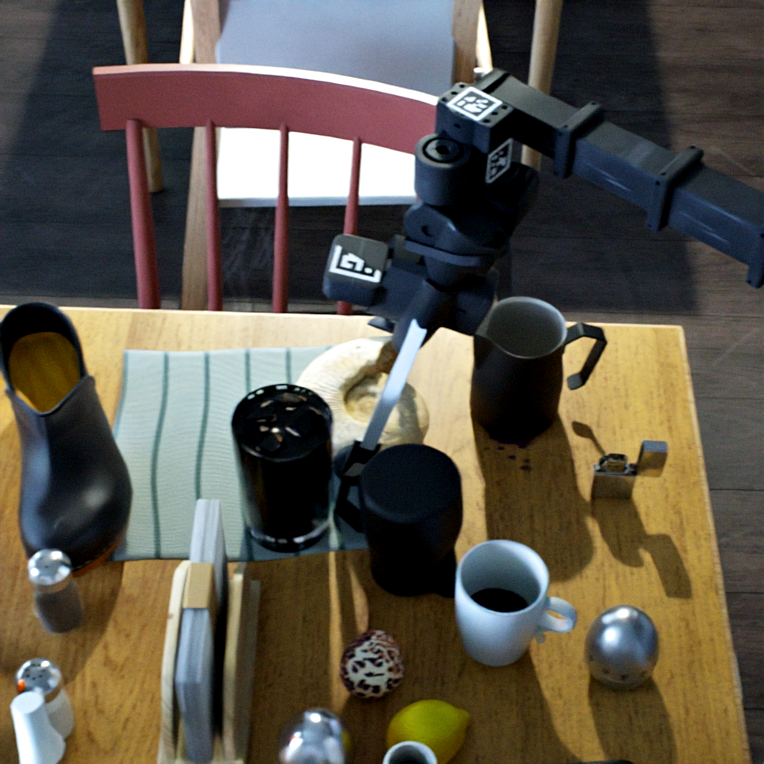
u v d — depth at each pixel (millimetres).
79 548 1171
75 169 2732
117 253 2576
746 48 3032
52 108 2857
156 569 1230
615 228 2642
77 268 2548
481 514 1275
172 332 1420
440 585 1209
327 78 1525
